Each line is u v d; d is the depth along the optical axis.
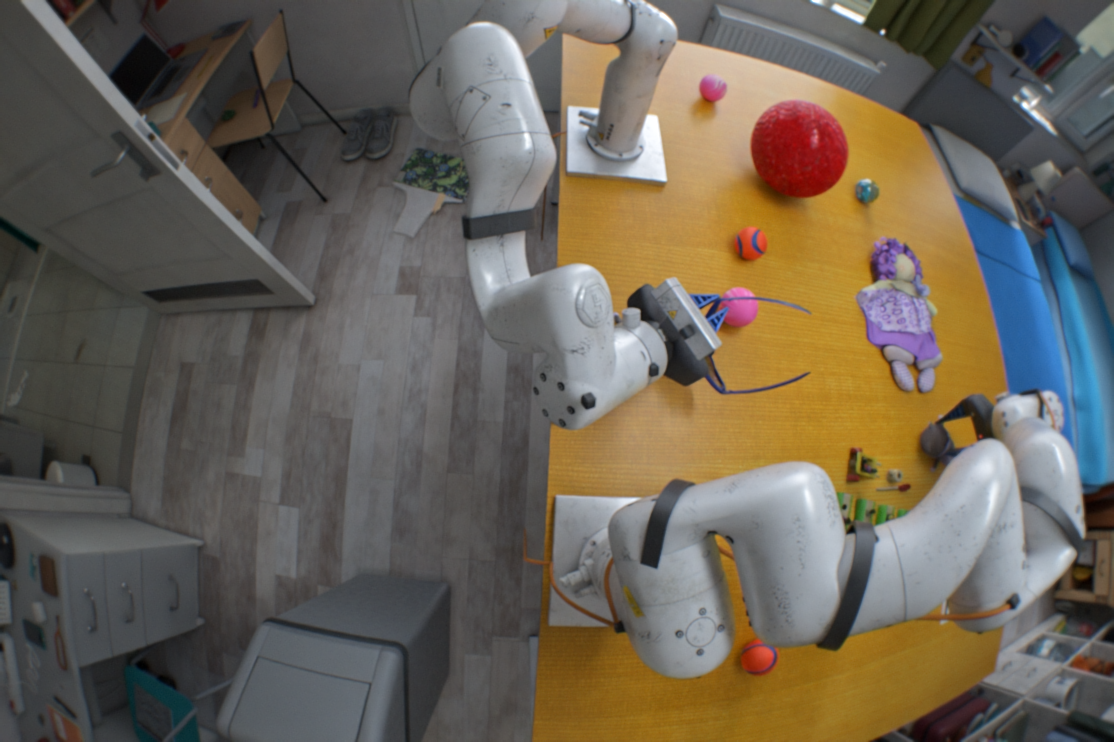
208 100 1.509
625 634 0.582
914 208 0.810
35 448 1.246
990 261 1.114
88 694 0.775
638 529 0.320
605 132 0.729
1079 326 1.100
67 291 1.644
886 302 0.708
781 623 0.248
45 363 1.527
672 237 0.750
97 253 0.997
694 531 0.298
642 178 0.764
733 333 0.704
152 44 0.941
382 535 1.392
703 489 0.316
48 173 0.562
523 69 0.321
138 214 0.861
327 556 1.367
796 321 0.713
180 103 0.999
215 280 1.318
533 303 0.351
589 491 0.637
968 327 0.727
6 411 1.440
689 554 0.305
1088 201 1.015
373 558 1.371
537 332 0.360
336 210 1.718
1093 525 1.005
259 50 0.996
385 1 1.224
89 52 0.726
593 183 0.778
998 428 0.368
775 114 0.640
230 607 1.294
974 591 0.194
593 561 0.561
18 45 0.229
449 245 1.670
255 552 1.357
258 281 1.383
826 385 0.683
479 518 1.415
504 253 0.423
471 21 0.371
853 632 0.223
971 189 1.153
